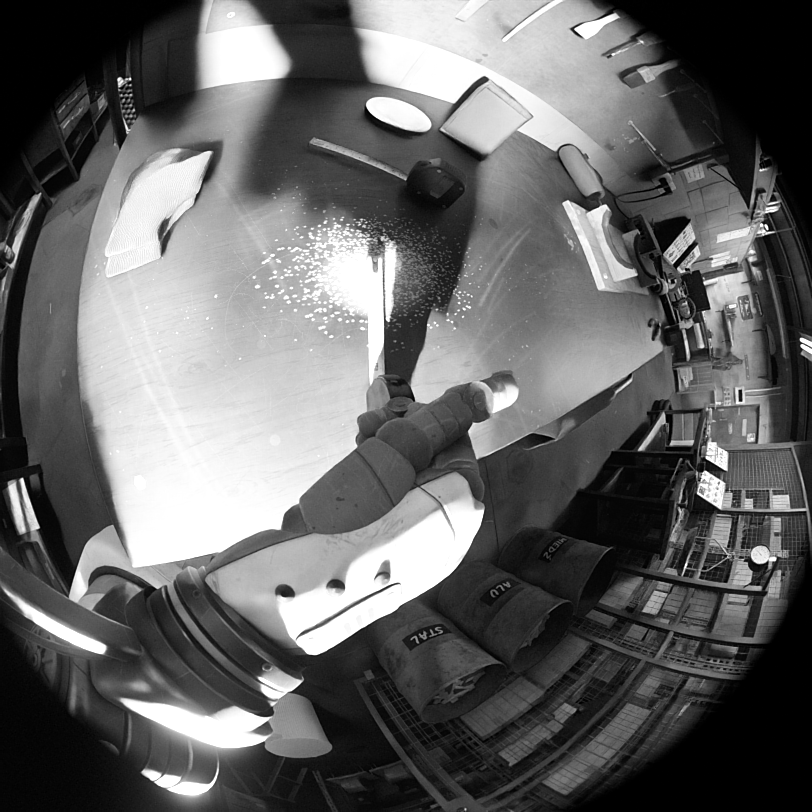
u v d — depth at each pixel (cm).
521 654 87.4
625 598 100.9
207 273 18.9
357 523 8.3
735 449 132.8
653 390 263.9
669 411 215.2
